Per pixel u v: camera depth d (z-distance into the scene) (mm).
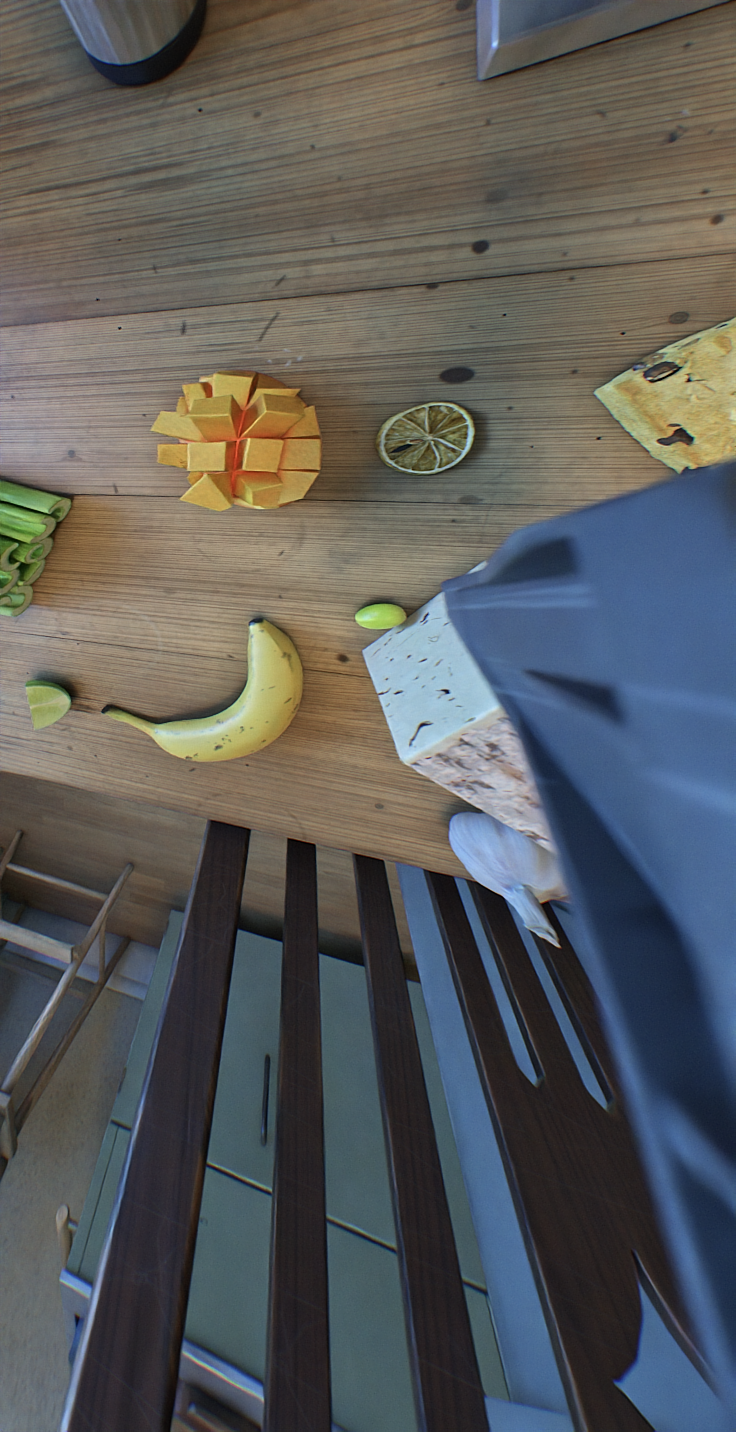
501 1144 191
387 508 234
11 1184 1004
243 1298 677
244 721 258
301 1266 161
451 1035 431
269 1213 756
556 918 277
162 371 248
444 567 233
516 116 180
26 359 269
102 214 235
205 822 1291
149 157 222
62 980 1127
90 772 346
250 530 258
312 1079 208
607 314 189
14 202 247
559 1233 168
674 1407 238
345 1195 774
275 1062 950
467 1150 363
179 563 277
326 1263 162
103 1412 134
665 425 181
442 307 204
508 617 69
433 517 229
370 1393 608
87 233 240
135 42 192
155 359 247
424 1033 1003
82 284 248
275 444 203
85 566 297
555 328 195
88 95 222
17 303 262
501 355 203
